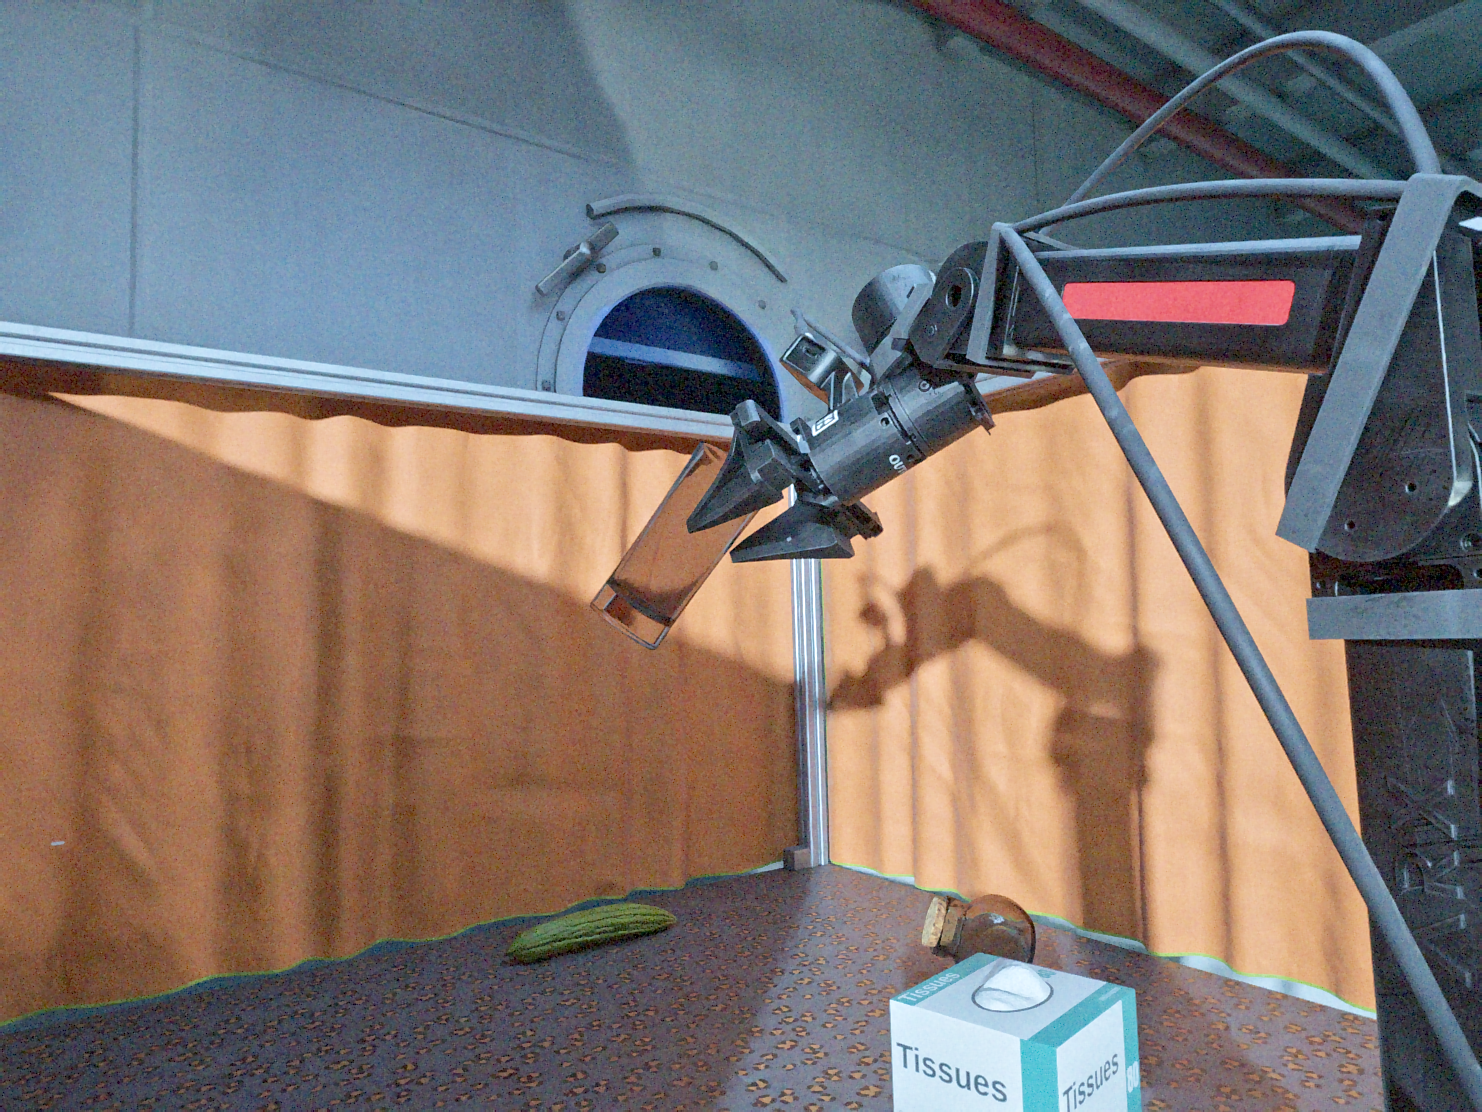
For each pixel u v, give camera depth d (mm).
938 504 1207
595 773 1196
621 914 1017
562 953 991
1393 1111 326
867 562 1308
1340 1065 698
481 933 1065
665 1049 756
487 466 1138
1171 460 950
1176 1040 746
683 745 1262
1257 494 885
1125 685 995
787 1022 801
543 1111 663
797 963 942
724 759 1299
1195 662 935
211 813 956
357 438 1044
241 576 980
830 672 1362
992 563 1120
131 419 926
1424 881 317
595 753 1197
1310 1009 798
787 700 1378
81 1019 851
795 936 1024
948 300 529
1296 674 862
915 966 924
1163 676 946
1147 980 872
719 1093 682
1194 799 934
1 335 839
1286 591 869
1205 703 928
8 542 863
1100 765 1008
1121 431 274
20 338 846
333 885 994
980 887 1114
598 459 1221
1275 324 366
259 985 923
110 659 904
